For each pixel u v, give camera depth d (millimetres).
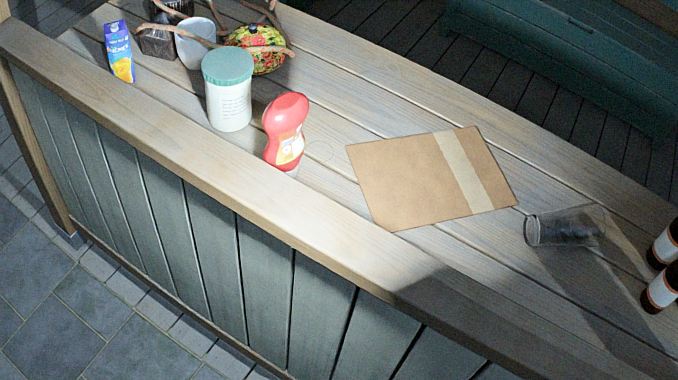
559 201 1077
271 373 1659
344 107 1169
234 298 1286
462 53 2720
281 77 1207
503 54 2654
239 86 1009
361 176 1057
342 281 932
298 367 1387
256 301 1218
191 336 1700
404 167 1082
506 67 2698
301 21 1339
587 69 2428
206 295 1414
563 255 997
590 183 1117
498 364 776
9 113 1304
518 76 2667
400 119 1165
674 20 2368
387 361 1061
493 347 756
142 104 969
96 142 1142
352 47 1294
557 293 951
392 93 1221
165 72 1184
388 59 1281
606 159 2389
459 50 2732
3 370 1508
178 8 1243
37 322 1638
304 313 1115
